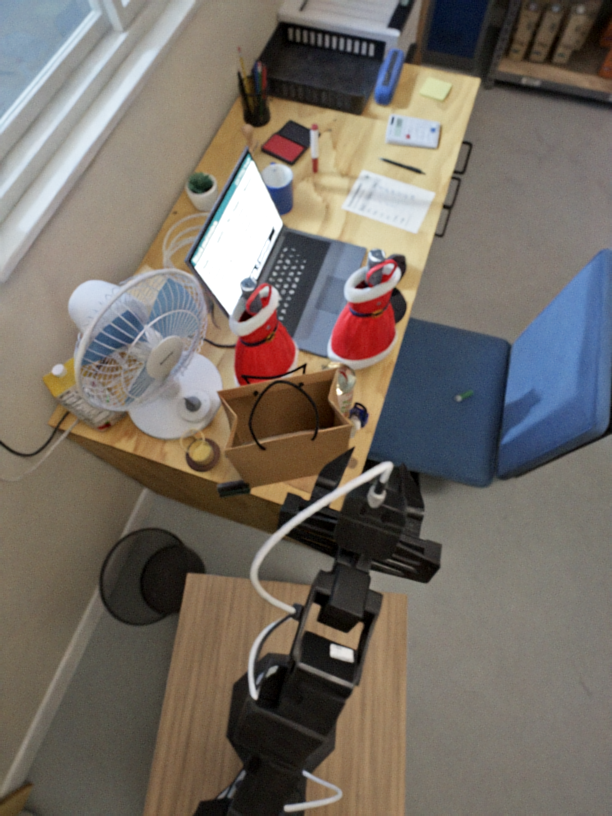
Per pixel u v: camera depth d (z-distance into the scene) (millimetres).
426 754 1390
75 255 978
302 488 950
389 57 1396
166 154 1181
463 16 2349
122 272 1148
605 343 897
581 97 2483
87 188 956
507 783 1361
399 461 1270
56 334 992
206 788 849
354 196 1254
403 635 940
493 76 2453
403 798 840
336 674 345
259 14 1431
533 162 2306
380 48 1425
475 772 1372
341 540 351
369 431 1000
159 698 1454
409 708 1435
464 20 2362
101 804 1355
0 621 1088
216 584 982
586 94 2390
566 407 937
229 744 874
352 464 973
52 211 859
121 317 666
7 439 945
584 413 875
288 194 1178
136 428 1009
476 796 1350
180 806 840
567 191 2231
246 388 756
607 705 1432
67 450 1144
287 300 1111
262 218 1103
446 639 1507
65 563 1281
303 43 1484
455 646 1499
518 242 2118
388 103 1376
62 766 1391
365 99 1397
